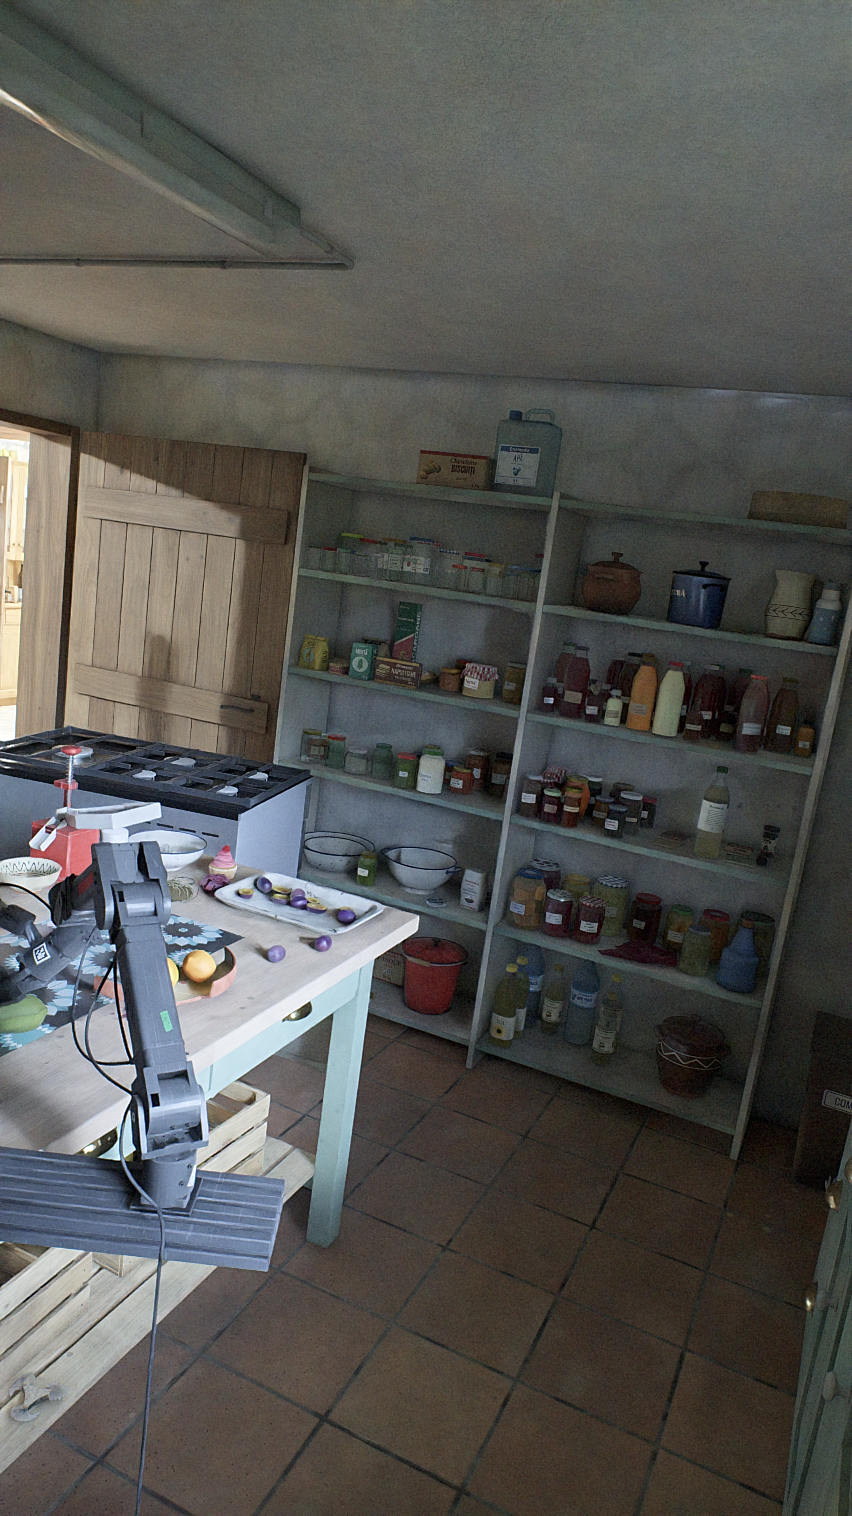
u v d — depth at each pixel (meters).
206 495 3.807
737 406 3.118
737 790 3.267
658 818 3.386
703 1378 2.221
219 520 3.780
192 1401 1.985
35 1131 1.361
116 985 1.285
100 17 1.317
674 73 1.259
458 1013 3.620
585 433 3.319
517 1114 3.194
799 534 2.871
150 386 3.998
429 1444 1.961
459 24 1.213
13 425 3.810
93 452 3.986
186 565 3.885
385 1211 2.636
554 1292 2.423
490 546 3.505
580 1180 2.889
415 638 3.588
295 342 3.304
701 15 1.125
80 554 4.079
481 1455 1.952
